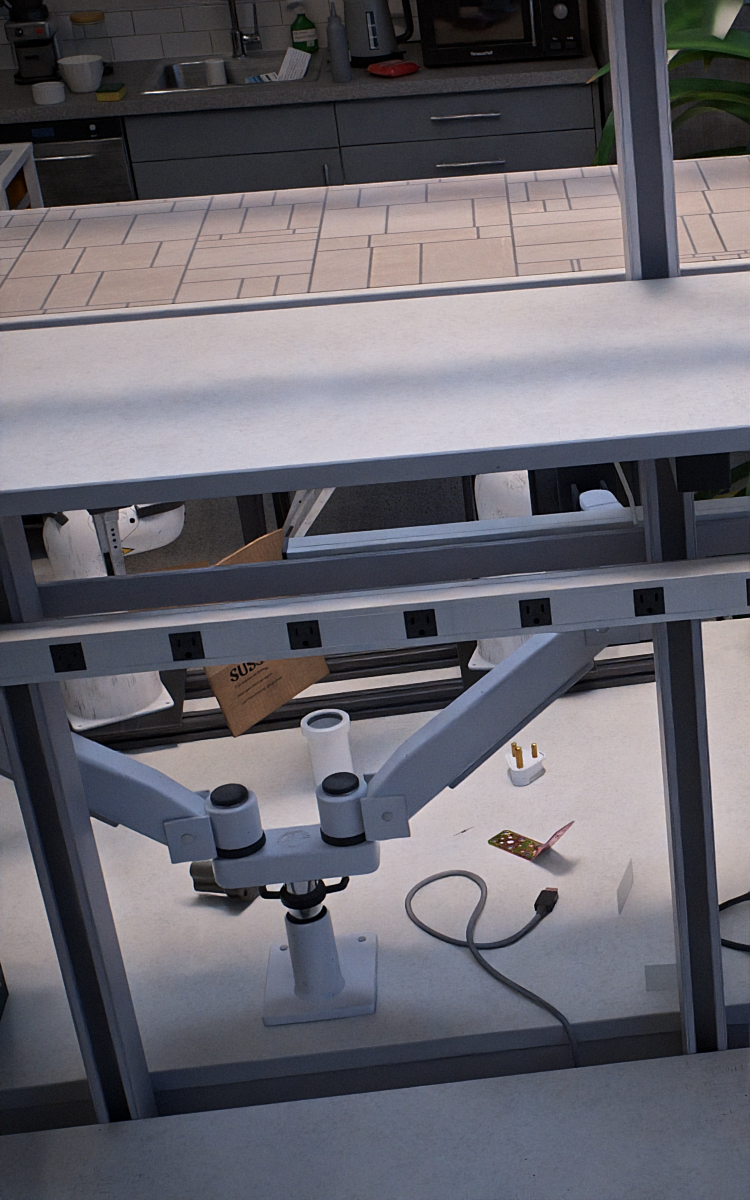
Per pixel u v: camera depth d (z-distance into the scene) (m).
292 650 1.760
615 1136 1.970
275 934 2.293
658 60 1.618
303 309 1.664
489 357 1.539
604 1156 1.945
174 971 2.239
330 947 2.146
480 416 1.430
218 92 5.931
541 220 1.922
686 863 2.011
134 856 2.449
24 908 2.361
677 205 1.948
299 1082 2.125
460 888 2.359
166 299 1.751
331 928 2.144
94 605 1.842
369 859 2.086
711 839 1.962
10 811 2.554
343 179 6.106
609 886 2.350
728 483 1.439
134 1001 2.194
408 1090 2.044
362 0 6.079
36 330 1.644
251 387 1.503
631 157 1.650
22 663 1.732
